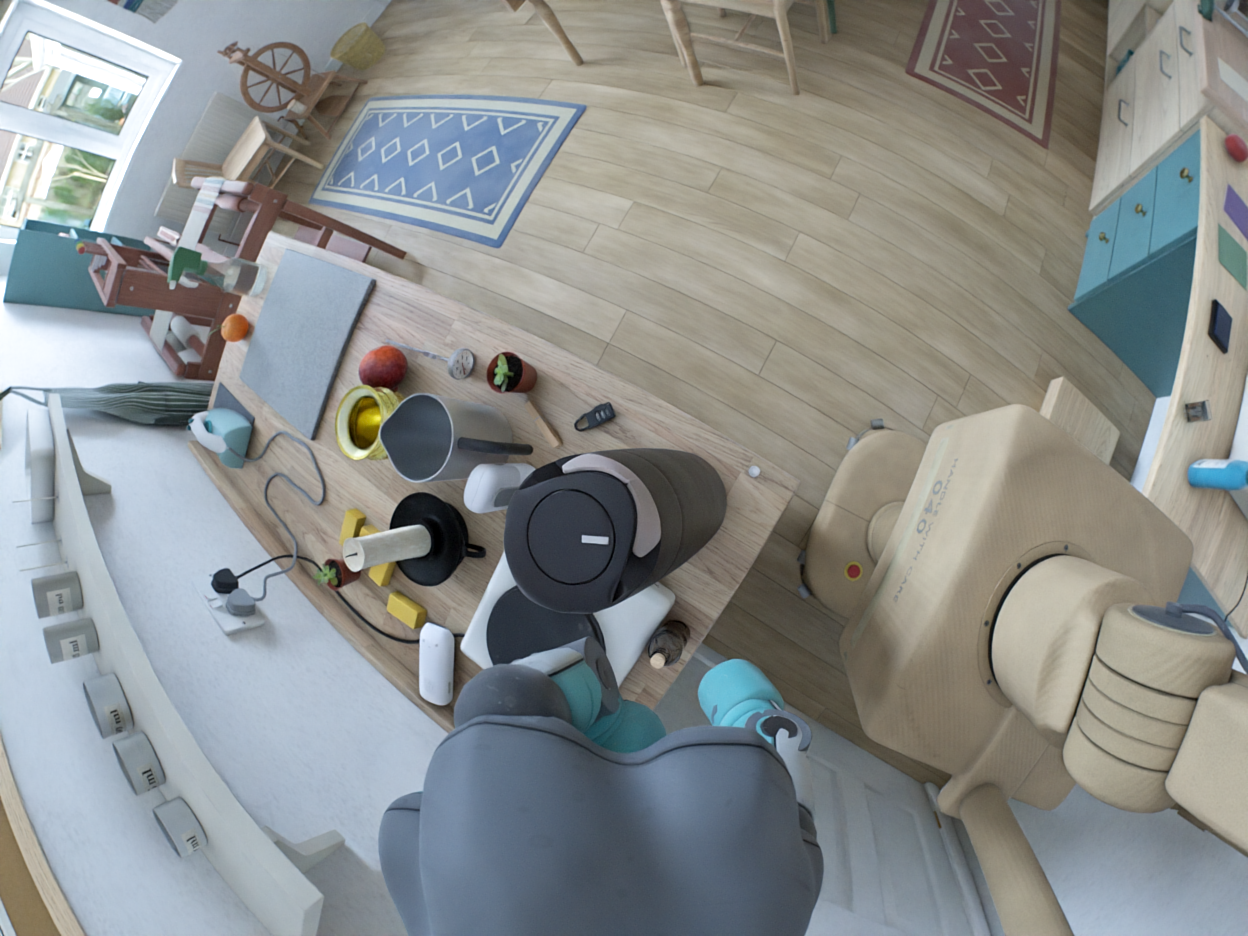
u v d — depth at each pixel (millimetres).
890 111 1070
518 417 658
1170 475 420
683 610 608
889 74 1029
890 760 1326
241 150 1593
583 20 1380
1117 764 147
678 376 1462
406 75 1712
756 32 1165
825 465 1341
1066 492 312
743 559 577
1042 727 243
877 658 465
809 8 1059
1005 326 1072
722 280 1380
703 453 581
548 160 1513
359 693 686
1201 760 90
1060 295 966
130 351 1169
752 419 1403
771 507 560
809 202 1246
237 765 442
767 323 1351
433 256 1720
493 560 693
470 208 1640
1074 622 229
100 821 246
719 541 585
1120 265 628
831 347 1294
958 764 367
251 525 851
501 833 67
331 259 766
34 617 344
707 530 431
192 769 267
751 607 1456
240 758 453
